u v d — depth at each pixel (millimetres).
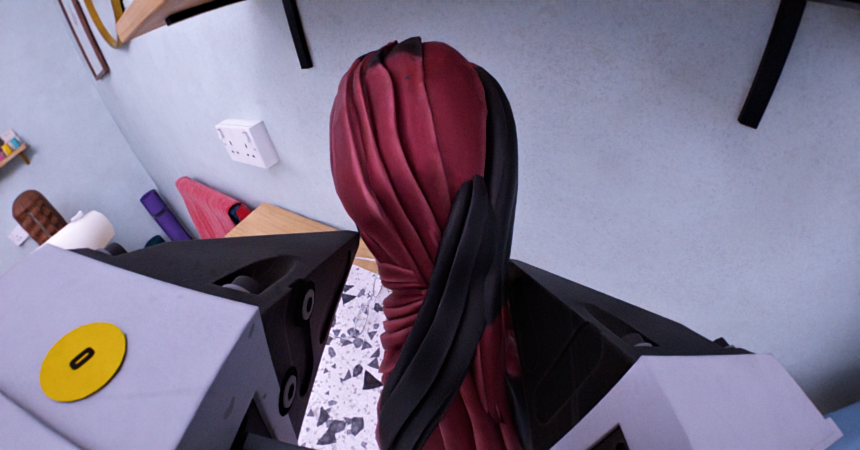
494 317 77
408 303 84
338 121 80
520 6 198
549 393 58
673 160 218
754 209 198
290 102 402
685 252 267
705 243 247
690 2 136
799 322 224
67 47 807
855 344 182
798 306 216
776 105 141
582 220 312
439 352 73
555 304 63
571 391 51
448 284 76
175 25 390
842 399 228
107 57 667
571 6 181
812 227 168
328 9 269
